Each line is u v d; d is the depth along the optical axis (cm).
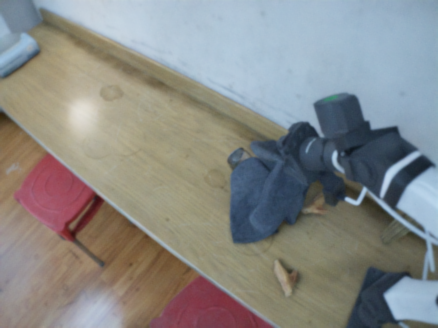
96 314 138.0
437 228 35.9
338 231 76.0
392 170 39.2
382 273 69.3
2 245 154.2
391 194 40.1
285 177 69.8
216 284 71.2
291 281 68.6
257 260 73.0
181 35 83.0
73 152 89.0
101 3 93.7
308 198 80.6
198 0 70.2
